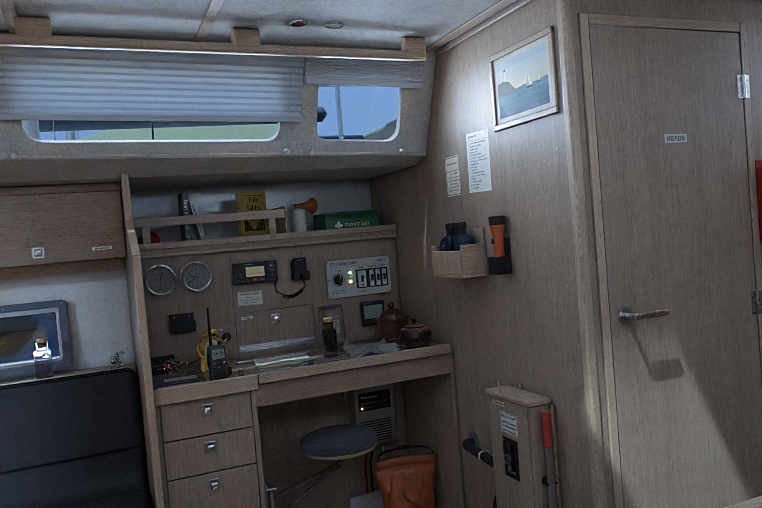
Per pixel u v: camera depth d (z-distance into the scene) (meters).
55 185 2.437
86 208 2.466
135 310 2.331
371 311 3.043
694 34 2.094
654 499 2.029
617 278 1.975
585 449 1.991
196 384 2.279
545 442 2.068
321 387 2.477
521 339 2.244
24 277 2.620
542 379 2.156
